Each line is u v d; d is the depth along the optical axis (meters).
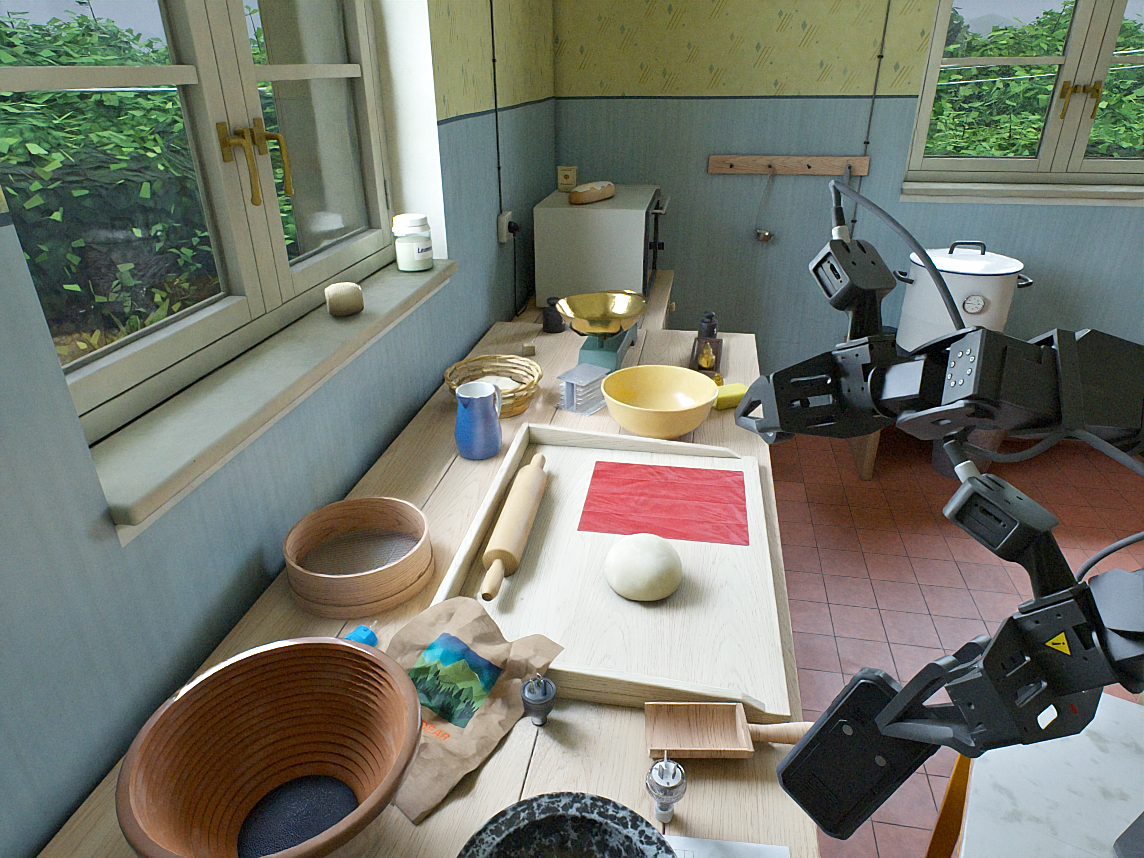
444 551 1.228
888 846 1.592
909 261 3.025
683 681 0.913
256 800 0.782
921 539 2.608
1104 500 2.824
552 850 0.743
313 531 1.210
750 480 1.387
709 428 1.630
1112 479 2.964
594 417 1.687
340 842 0.609
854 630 2.195
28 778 0.767
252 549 1.135
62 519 0.785
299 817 0.748
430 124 1.762
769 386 0.521
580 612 1.059
